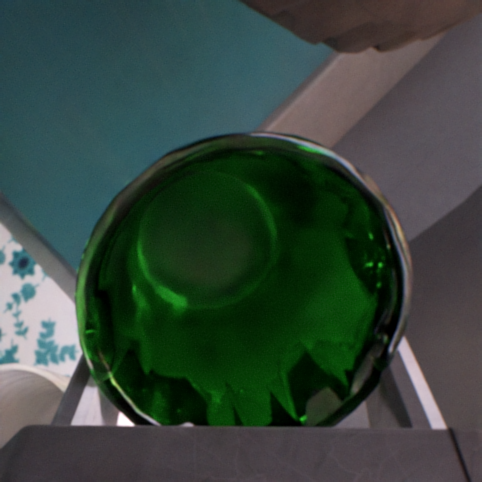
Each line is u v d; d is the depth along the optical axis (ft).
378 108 3.039
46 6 1.494
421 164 2.950
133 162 2.229
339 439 0.406
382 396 0.537
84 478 0.407
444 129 2.918
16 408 1.152
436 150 2.928
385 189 3.007
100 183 2.203
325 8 0.918
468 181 2.867
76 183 2.118
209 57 2.035
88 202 2.245
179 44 1.897
